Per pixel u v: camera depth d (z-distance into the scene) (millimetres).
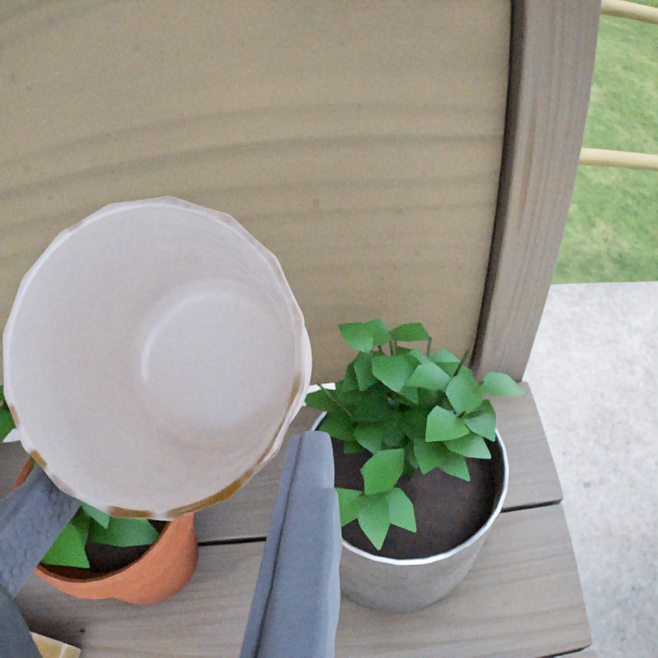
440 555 307
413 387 285
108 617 440
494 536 421
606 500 1255
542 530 415
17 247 371
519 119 275
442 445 303
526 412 472
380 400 315
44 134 296
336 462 377
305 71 271
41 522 155
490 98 278
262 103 290
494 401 484
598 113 2238
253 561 446
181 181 336
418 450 293
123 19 238
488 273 405
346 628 406
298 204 354
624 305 1562
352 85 279
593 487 1281
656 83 2507
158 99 284
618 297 1582
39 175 322
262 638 91
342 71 271
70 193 337
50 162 314
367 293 425
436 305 435
